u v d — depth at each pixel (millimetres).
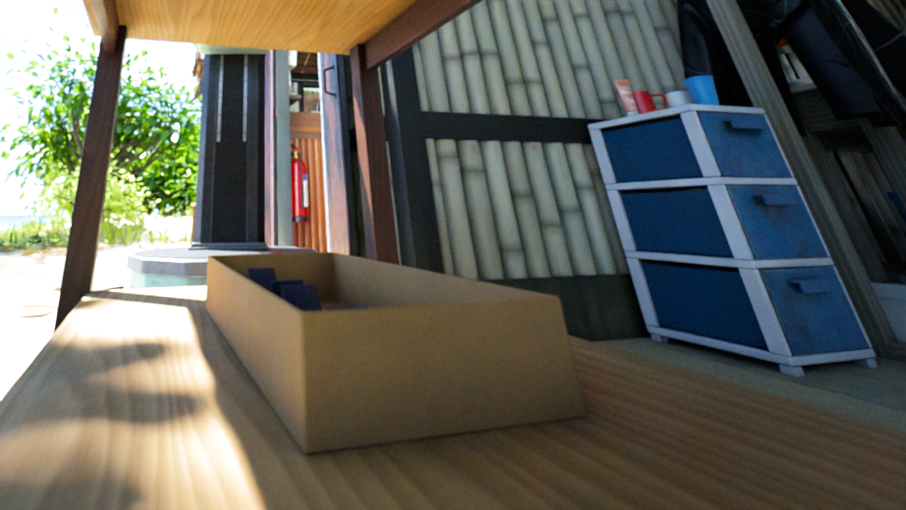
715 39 1785
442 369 325
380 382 312
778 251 1198
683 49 1833
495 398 326
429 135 1527
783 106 1467
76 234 917
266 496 245
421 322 334
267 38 1210
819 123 1755
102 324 630
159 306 750
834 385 1021
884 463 272
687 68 1806
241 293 494
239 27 1137
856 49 1358
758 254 1180
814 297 1167
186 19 1087
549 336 353
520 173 1553
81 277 890
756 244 1191
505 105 1652
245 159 1532
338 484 255
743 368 1135
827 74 1479
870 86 1328
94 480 261
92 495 247
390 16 1079
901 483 253
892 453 284
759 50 1651
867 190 1893
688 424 324
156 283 1146
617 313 1429
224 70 1661
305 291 519
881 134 1552
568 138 1650
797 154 1402
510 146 1592
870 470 265
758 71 1513
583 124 1691
